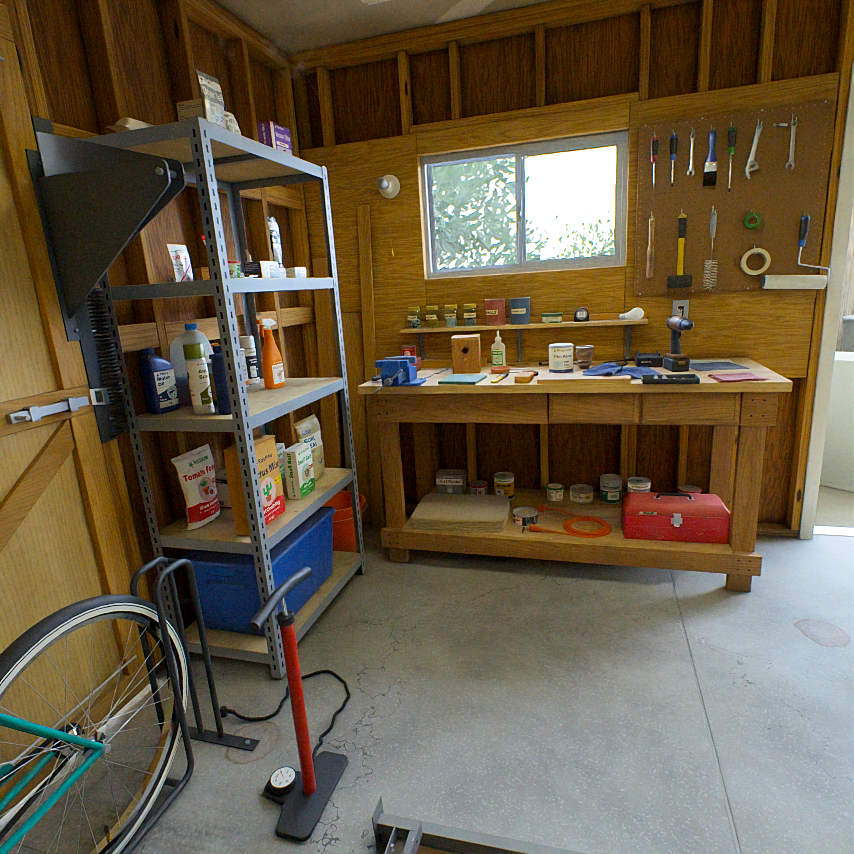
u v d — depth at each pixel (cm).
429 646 209.8
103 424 178.6
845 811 137.1
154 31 209.5
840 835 131.4
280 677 196.3
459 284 289.4
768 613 216.7
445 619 226.1
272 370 223.6
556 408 228.8
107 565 178.2
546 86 263.2
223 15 233.9
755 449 216.9
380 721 174.9
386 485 266.6
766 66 232.1
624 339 273.8
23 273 153.4
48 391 160.9
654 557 235.2
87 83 182.3
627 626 214.2
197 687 195.5
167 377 190.4
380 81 283.2
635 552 237.0
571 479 308.6
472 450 312.3
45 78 168.5
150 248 209.0
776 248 244.5
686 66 246.1
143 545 207.6
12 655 111.9
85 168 154.4
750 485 220.8
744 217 244.8
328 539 240.7
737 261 249.9
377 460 310.8
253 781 156.1
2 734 149.6
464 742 164.9
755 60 238.8
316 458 239.7
